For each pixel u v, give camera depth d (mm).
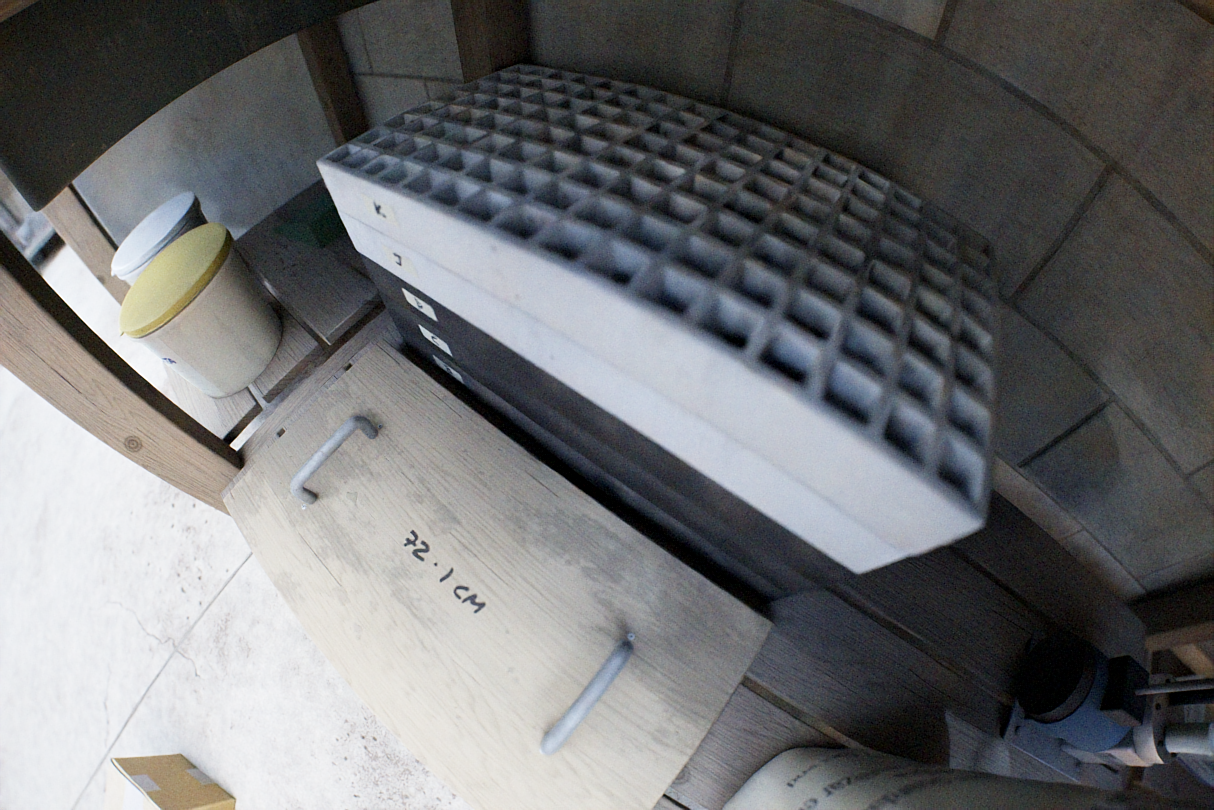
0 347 139
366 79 727
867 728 302
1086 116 154
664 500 348
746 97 384
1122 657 172
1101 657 193
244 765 409
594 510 395
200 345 417
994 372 179
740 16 318
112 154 437
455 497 402
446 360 463
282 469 416
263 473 413
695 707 304
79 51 119
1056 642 248
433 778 441
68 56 113
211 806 319
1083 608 314
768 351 203
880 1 222
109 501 621
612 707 307
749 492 250
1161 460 232
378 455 425
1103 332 249
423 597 353
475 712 303
